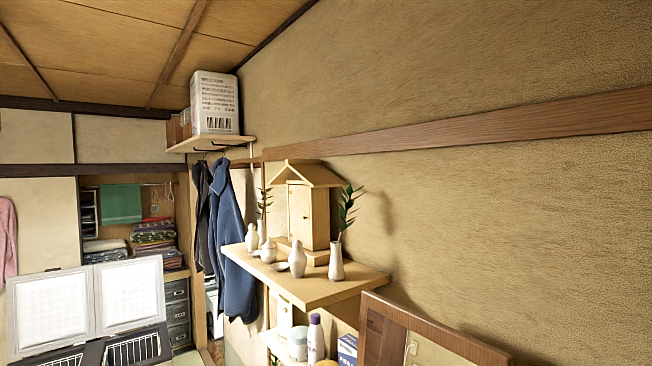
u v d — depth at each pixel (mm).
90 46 1345
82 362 1889
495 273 570
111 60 1521
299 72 1119
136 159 2648
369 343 612
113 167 2510
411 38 701
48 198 2284
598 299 449
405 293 752
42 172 2251
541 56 493
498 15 544
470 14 586
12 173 2157
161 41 1310
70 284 2076
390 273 791
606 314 442
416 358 519
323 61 991
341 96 923
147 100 2374
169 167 2761
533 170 510
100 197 2876
